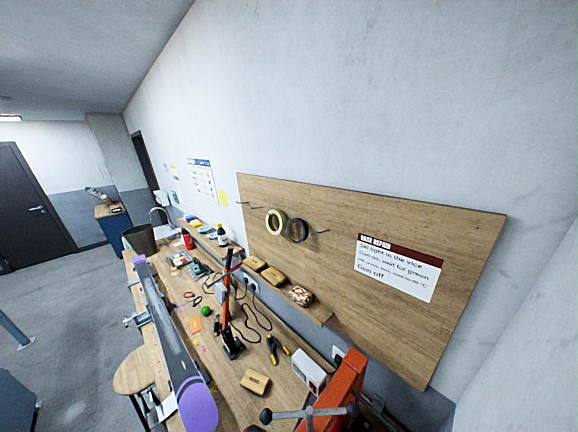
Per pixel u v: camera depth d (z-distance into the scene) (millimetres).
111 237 3325
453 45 301
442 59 316
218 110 879
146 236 1837
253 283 1238
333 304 707
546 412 192
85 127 3460
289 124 602
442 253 395
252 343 1033
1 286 2925
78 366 1782
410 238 432
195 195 1558
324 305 749
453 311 415
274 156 702
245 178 867
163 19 838
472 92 304
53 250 3572
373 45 378
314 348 956
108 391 1586
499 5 257
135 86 1731
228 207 1155
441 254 397
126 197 3308
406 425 660
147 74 1454
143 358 1219
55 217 3474
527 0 241
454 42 300
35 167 3173
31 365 1799
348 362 565
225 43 694
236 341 1040
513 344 318
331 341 826
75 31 874
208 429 654
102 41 974
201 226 1518
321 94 492
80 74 1373
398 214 434
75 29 860
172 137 1504
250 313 1217
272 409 770
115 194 4005
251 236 1016
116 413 1448
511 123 285
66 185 3480
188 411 677
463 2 279
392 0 335
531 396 224
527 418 216
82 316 2332
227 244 1203
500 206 323
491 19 266
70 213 3608
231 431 714
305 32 468
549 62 244
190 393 721
